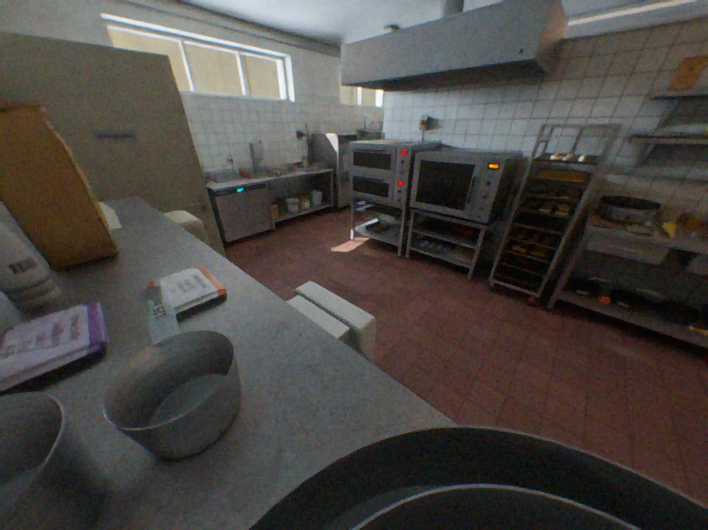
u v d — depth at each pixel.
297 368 0.199
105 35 2.616
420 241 3.375
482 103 2.679
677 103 1.761
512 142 2.628
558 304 2.484
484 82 2.601
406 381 1.742
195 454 0.147
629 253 1.873
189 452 0.143
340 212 5.149
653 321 1.981
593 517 0.083
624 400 1.617
